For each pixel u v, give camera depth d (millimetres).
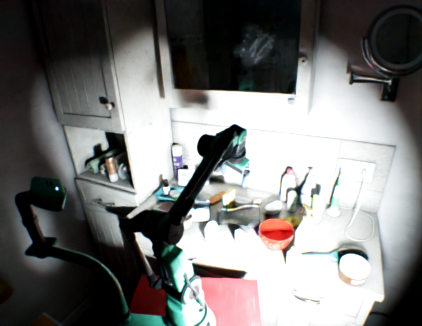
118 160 1394
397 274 1165
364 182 986
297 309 937
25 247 1201
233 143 616
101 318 1598
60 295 1420
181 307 591
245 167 699
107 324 1559
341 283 783
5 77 1010
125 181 1300
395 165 988
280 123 1137
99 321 1578
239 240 949
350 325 856
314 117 1062
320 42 937
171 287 587
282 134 1145
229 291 821
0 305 1106
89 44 975
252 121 1192
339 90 977
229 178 1368
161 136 1321
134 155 1161
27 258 1216
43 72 1157
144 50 1106
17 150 1109
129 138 1116
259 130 1187
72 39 1003
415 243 1068
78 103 1139
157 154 1315
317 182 1161
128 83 1056
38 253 578
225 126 1257
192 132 1353
